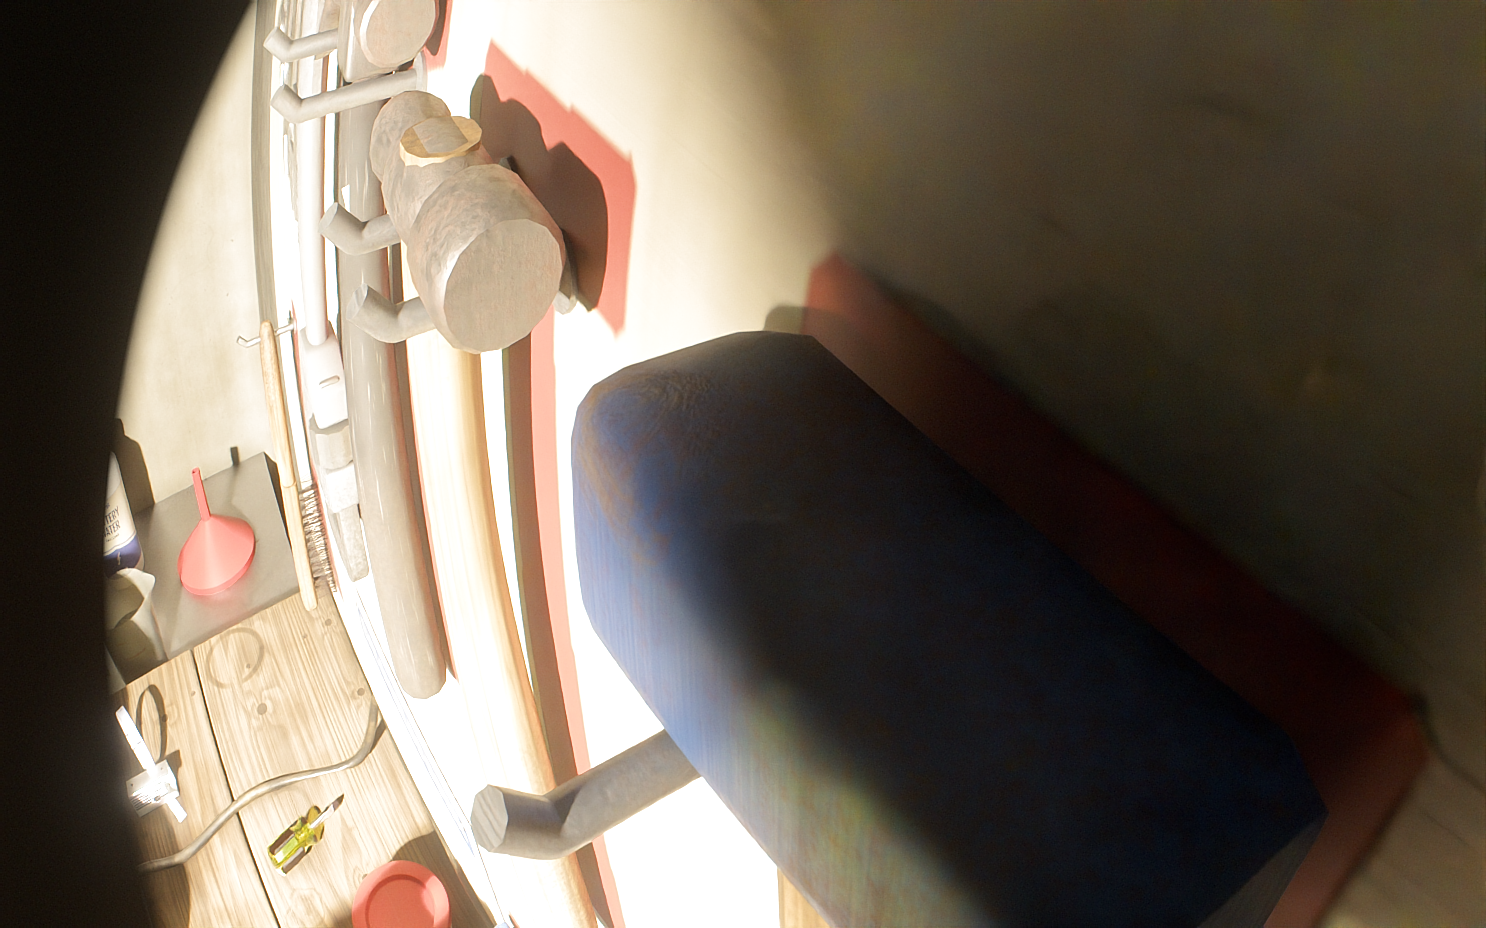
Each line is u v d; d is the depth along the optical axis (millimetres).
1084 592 115
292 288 515
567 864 297
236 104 771
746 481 106
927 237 126
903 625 101
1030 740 97
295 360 572
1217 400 113
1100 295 115
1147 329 114
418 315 155
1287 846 105
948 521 114
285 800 723
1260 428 111
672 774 122
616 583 110
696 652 102
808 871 105
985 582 110
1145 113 104
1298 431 109
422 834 807
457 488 198
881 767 92
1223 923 103
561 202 179
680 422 108
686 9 138
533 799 104
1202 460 116
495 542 219
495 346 154
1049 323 120
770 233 142
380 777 816
